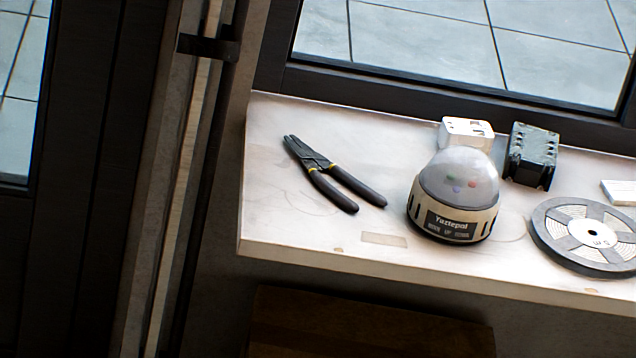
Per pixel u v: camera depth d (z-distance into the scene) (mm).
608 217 2237
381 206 2161
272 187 2144
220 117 2162
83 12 2182
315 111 2345
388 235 2104
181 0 2171
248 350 2267
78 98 2257
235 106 2265
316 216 2106
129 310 2300
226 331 2489
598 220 2221
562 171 2351
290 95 2366
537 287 2078
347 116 2352
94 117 2275
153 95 2253
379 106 2378
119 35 2269
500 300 2464
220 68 2231
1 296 2470
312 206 2125
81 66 2229
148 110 2261
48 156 2310
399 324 2385
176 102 2145
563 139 2415
